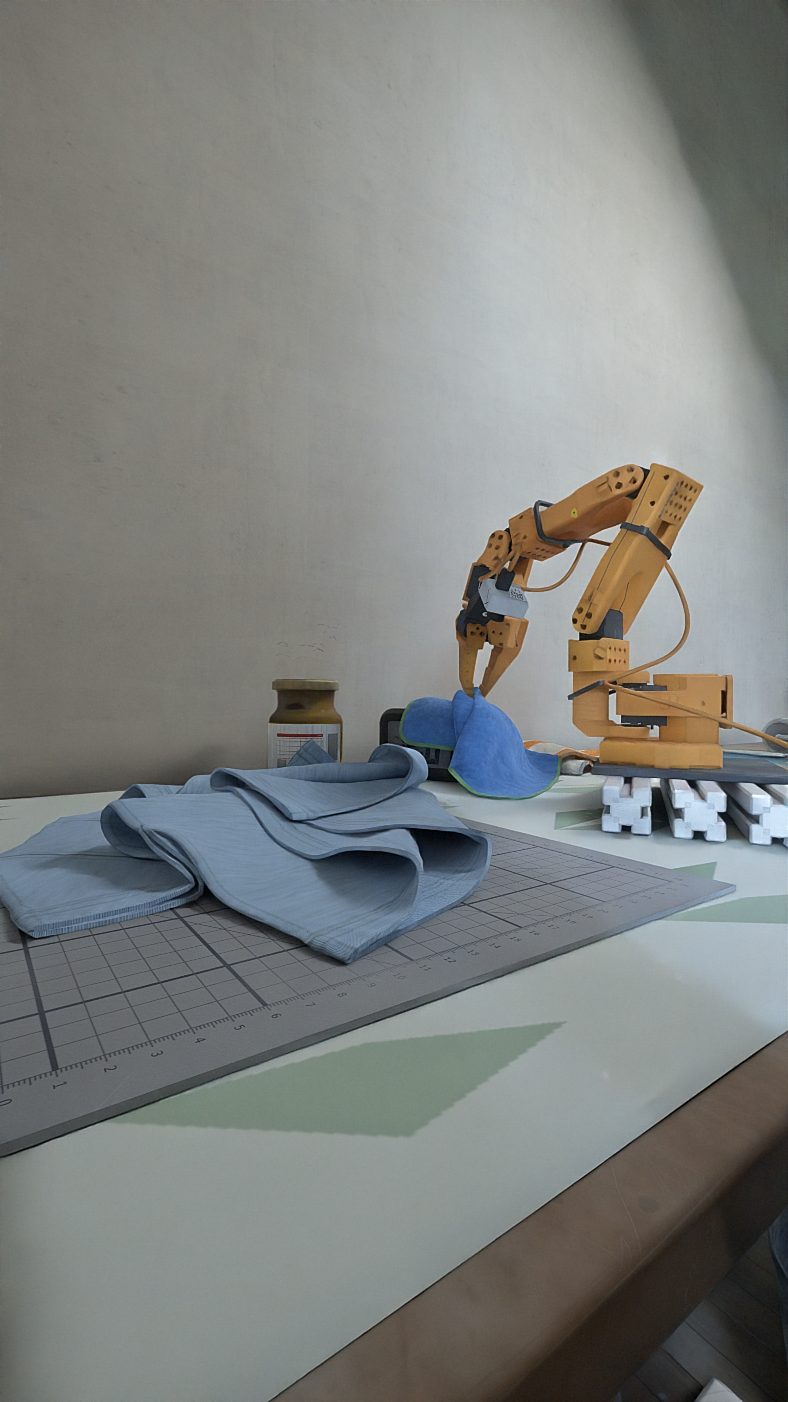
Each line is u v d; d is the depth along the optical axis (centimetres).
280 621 67.5
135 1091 12.8
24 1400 7.4
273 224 67.0
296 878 26.7
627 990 18.1
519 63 89.7
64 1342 8.1
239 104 64.7
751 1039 15.5
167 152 60.4
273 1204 10.4
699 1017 16.6
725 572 125.5
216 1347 8.1
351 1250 9.5
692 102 117.9
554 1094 13.3
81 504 55.9
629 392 105.9
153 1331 8.3
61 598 55.0
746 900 26.5
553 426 94.2
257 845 31.4
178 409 61.0
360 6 73.6
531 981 18.6
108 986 17.5
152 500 59.6
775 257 138.9
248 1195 10.5
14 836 37.2
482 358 85.4
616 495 49.2
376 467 75.0
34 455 53.7
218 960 19.3
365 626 74.0
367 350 74.2
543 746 72.5
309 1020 15.7
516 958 19.6
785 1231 76.2
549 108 93.6
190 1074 13.4
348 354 72.6
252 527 65.6
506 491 88.2
